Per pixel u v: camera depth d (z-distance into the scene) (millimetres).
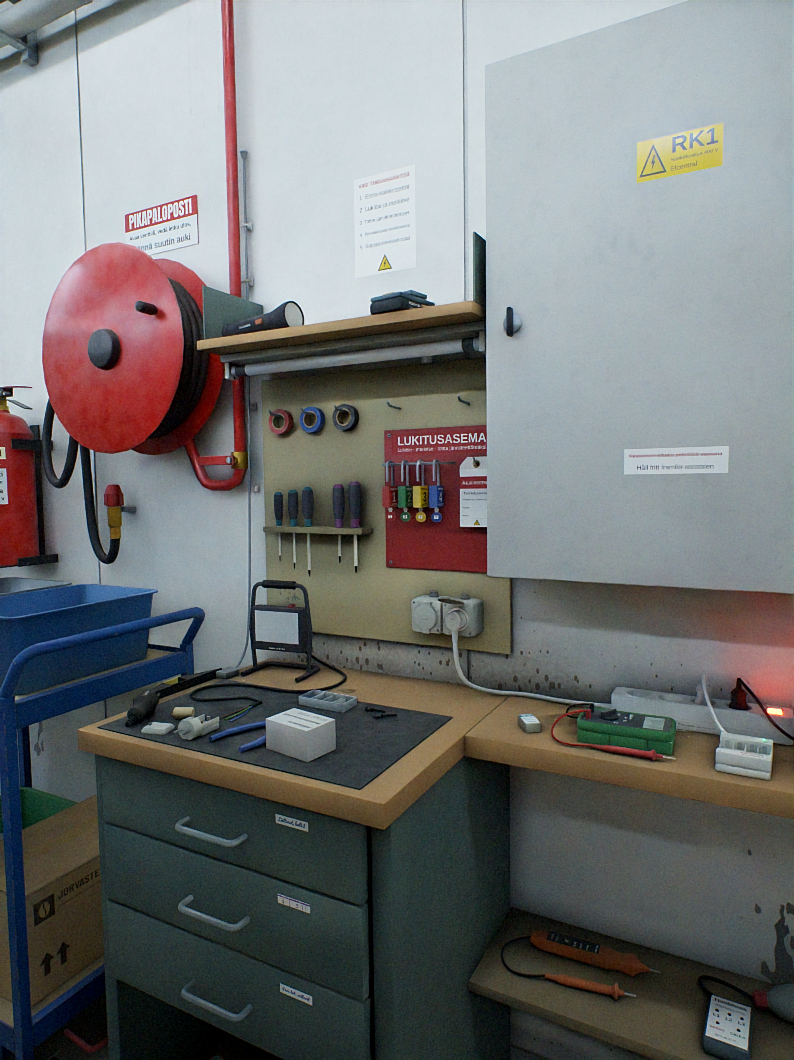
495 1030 1365
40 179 2002
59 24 1921
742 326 1006
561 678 1360
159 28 1747
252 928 1071
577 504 1138
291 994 1041
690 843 1265
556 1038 1416
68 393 1724
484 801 1284
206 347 1452
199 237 1729
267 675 1549
